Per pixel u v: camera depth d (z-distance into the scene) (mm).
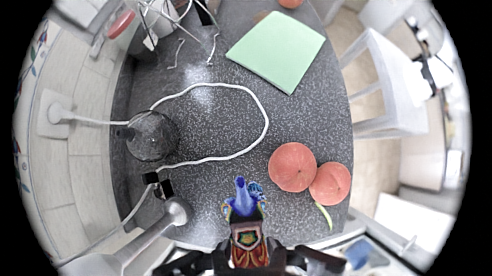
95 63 150
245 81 263
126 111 280
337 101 247
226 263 65
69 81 88
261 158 249
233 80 265
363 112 1093
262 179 246
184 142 261
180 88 271
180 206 225
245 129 255
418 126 182
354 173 1052
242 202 117
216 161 254
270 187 244
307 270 59
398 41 606
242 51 259
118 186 227
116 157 237
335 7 787
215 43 271
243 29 276
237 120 258
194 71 273
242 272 58
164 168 260
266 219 238
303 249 78
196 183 253
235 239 111
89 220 109
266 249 114
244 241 104
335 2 671
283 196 240
